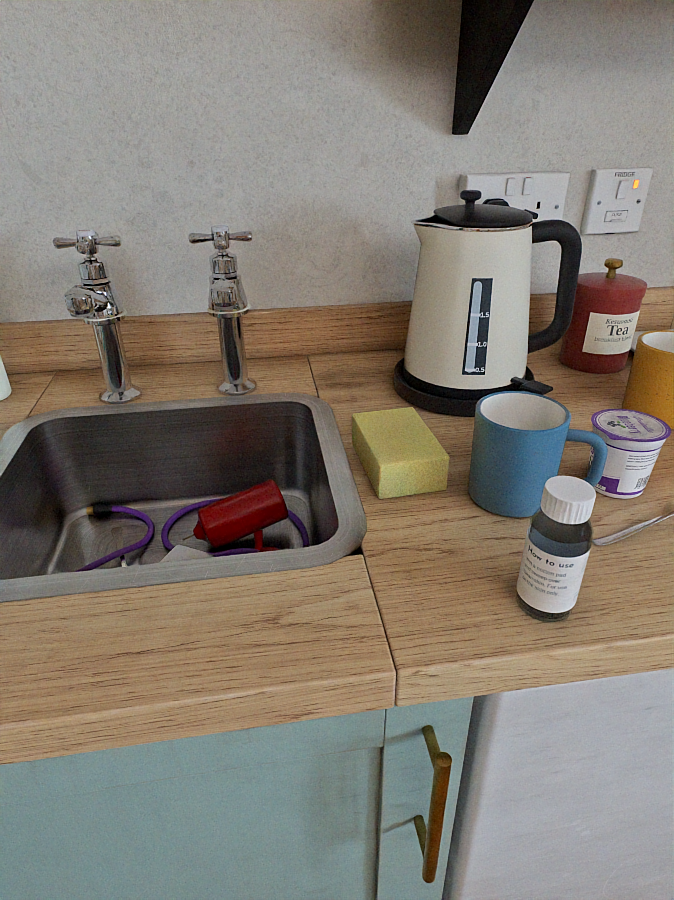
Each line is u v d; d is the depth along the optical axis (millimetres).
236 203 794
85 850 495
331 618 442
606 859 647
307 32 712
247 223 809
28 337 821
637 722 520
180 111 732
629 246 909
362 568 489
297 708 402
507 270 656
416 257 867
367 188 810
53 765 423
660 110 817
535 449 503
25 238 777
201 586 472
